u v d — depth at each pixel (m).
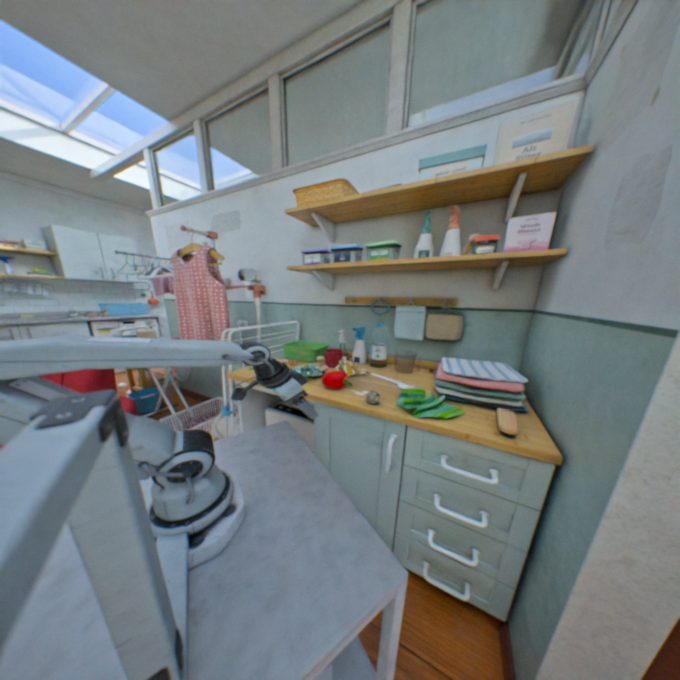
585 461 0.403
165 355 0.330
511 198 0.728
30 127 1.773
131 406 1.249
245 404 1.012
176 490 0.375
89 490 0.151
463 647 0.614
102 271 2.618
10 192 2.223
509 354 0.889
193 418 1.575
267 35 1.000
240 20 0.947
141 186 2.409
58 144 1.900
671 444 0.288
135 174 2.347
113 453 0.154
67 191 2.515
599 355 0.411
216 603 0.335
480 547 0.602
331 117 1.449
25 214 2.314
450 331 0.913
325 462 0.793
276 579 0.365
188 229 1.040
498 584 0.595
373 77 1.182
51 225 2.284
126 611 0.181
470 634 0.638
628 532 0.327
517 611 0.574
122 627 0.182
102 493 0.155
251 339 1.562
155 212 1.735
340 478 0.784
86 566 0.160
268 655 0.287
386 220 0.992
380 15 0.871
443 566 0.668
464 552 0.627
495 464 0.539
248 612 0.326
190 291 1.078
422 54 1.068
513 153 0.671
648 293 0.324
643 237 0.350
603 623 0.368
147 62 1.124
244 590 0.351
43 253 2.327
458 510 0.608
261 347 0.415
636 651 0.355
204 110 1.346
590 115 0.609
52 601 0.335
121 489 0.161
